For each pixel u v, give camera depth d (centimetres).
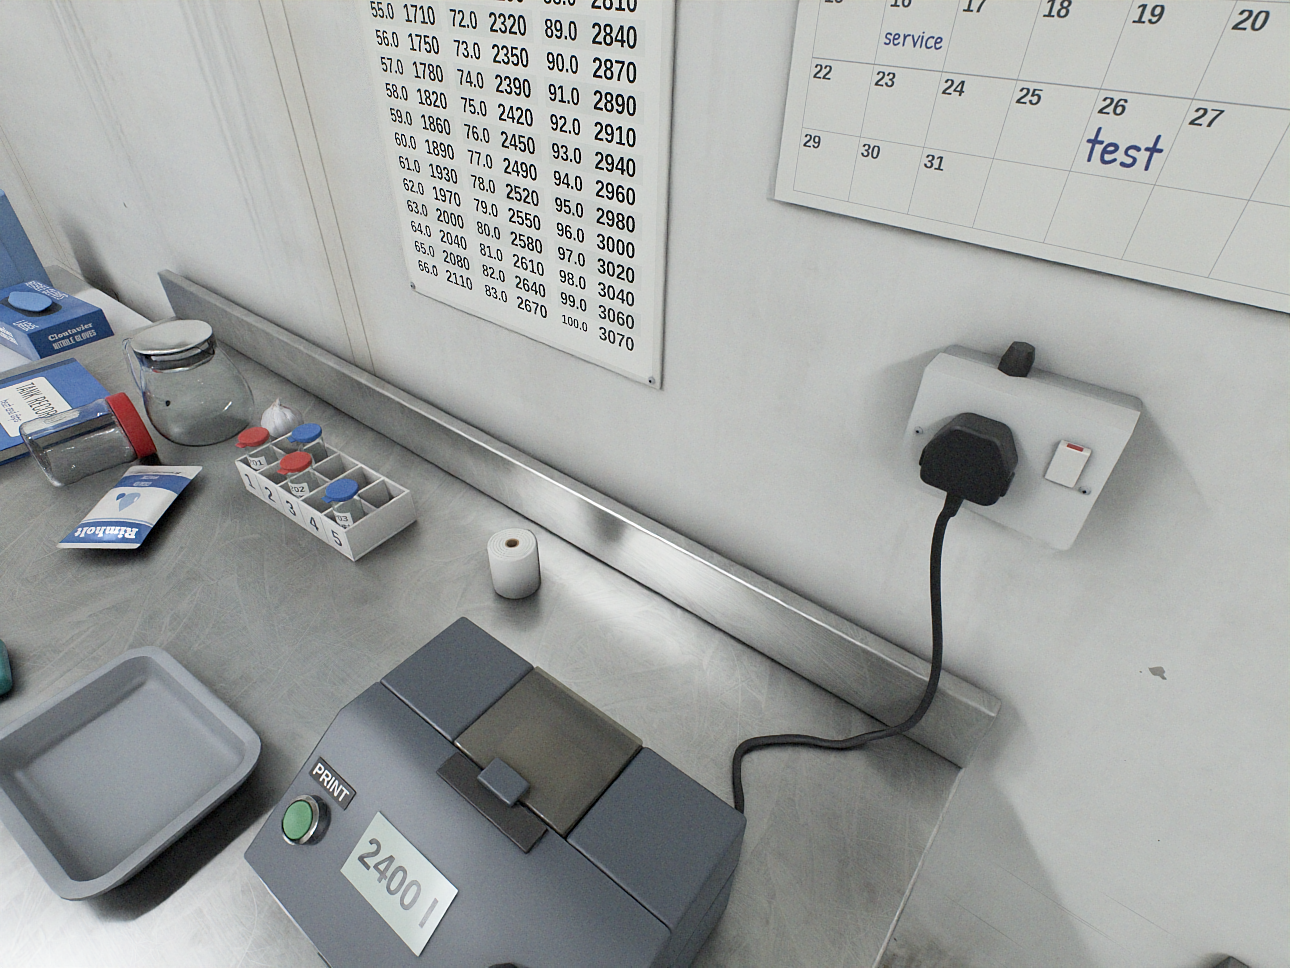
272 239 96.4
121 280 146.0
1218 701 46.4
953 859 71.0
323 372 98.6
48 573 75.5
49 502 84.8
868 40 39.6
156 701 63.0
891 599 59.5
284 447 88.8
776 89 44.8
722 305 55.5
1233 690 45.4
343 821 44.7
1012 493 43.2
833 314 50.0
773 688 65.2
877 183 43.1
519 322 71.3
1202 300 36.6
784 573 66.0
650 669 66.7
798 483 59.6
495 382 80.1
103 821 54.5
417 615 71.6
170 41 87.7
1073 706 53.5
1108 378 41.1
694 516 70.0
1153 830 54.5
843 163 43.7
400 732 46.7
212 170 97.5
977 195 40.0
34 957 47.6
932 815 56.0
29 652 67.4
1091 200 36.9
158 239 122.2
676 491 69.8
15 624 70.0
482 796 43.0
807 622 62.0
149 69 94.6
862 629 60.6
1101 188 36.3
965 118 38.6
